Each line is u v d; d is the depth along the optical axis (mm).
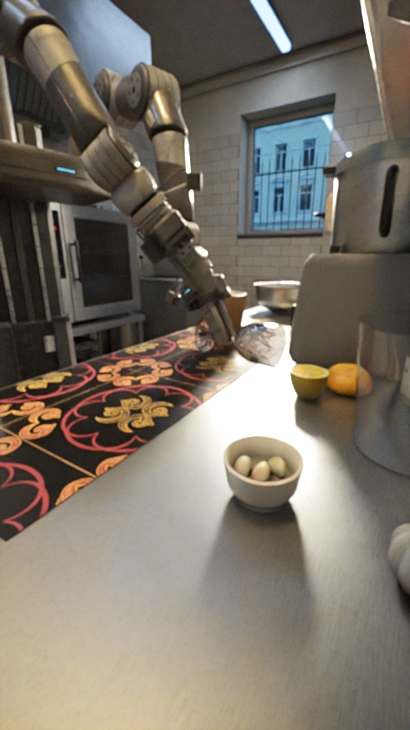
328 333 537
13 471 301
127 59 1853
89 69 1662
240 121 3025
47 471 302
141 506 262
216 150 3200
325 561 216
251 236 3227
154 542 230
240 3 2153
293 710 145
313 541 232
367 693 151
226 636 173
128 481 291
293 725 141
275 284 1264
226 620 181
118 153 431
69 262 1901
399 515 256
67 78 429
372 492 281
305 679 156
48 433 366
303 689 152
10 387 492
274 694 150
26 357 990
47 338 1022
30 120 2164
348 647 169
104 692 151
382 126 2473
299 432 376
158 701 148
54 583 200
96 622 179
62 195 827
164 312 3125
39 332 1002
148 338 3326
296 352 573
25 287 951
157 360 625
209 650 167
